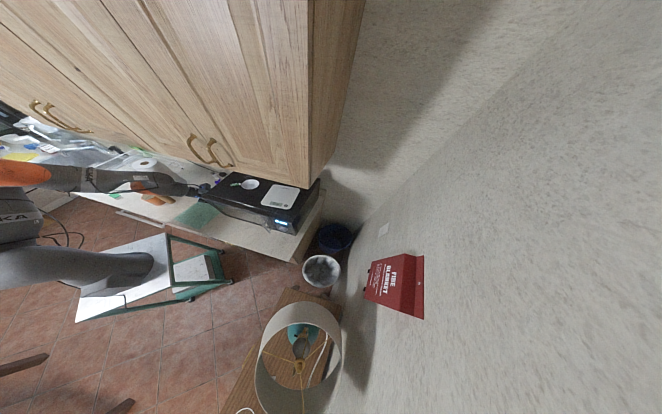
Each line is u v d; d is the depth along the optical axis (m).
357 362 0.495
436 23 0.350
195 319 1.338
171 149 0.632
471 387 0.203
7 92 0.610
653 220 0.135
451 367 0.235
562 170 0.210
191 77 0.332
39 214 0.562
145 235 1.786
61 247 0.583
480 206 0.309
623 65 0.197
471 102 0.453
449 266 0.318
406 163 0.708
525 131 0.286
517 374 0.171
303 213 0.867
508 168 0.287
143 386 1.095
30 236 0.559
